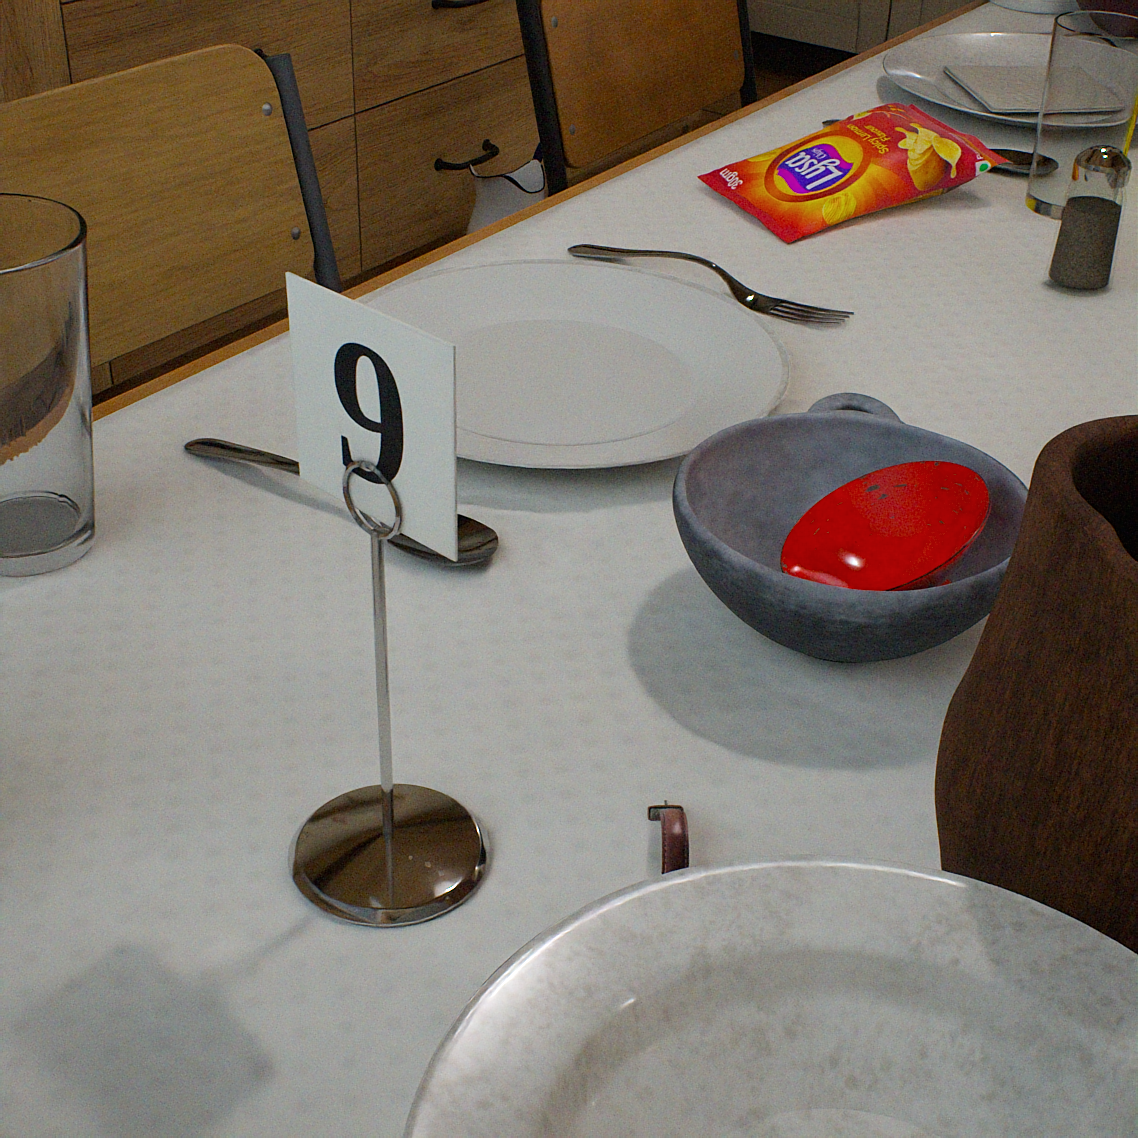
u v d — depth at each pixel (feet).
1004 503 2.278
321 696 2.154
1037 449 2.780
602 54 4.749
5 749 2.045
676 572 2.428
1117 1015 1.401
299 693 2.158
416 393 1.526
